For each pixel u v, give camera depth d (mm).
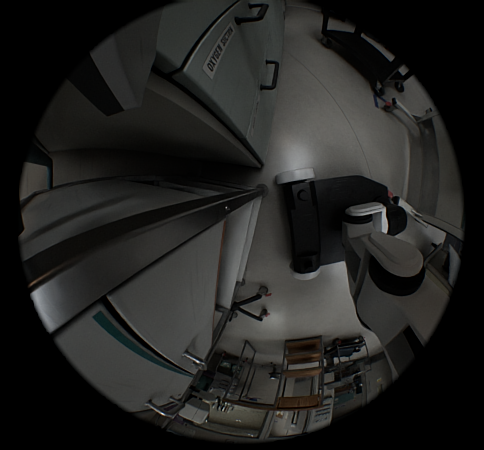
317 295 812
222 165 781
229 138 214
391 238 137
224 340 1433
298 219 550
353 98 381
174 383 76
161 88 57
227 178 793
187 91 95
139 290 54
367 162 498
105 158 239
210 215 127
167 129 157
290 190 518
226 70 91
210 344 321
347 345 726
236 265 473
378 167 471
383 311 80
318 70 383
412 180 335
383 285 98
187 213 90
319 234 543
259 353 1343
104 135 115
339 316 795
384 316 73
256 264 889
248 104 194
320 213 532
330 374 926
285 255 810
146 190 175
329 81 396
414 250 70
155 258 64
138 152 369
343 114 462
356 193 450
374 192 410
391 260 103
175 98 77
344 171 573
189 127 154
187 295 116
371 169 498
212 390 863
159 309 72
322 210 526
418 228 360
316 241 547
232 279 498
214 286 208
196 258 123
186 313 119
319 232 542
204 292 165
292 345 992
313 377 1063
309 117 549
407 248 87
